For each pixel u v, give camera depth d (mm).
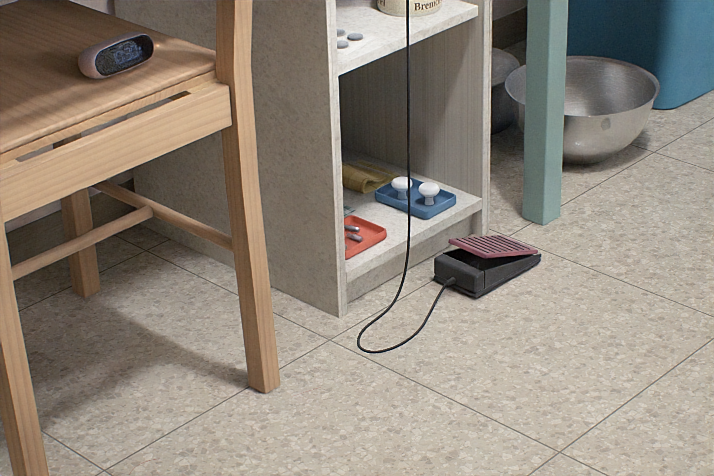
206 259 2415
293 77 2123
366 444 1979
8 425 1803
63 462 1965
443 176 2462
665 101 2843
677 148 2713
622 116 2561
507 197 2569
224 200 2338
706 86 2902
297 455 1963
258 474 1931
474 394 2070
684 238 2429
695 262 2362
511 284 2320
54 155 1727
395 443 1979
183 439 2001
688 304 2256
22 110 1787
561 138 2434
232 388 2100
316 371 2130
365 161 2536
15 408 1778
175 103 1844
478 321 2231
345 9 2276
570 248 2411
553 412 2029
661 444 1962
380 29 2201
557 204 2485
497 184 2611
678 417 2011
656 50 2801
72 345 2207
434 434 1994
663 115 2836
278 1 2087
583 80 2774
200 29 2226
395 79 2457
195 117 1863
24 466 1814
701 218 2485
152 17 2295
